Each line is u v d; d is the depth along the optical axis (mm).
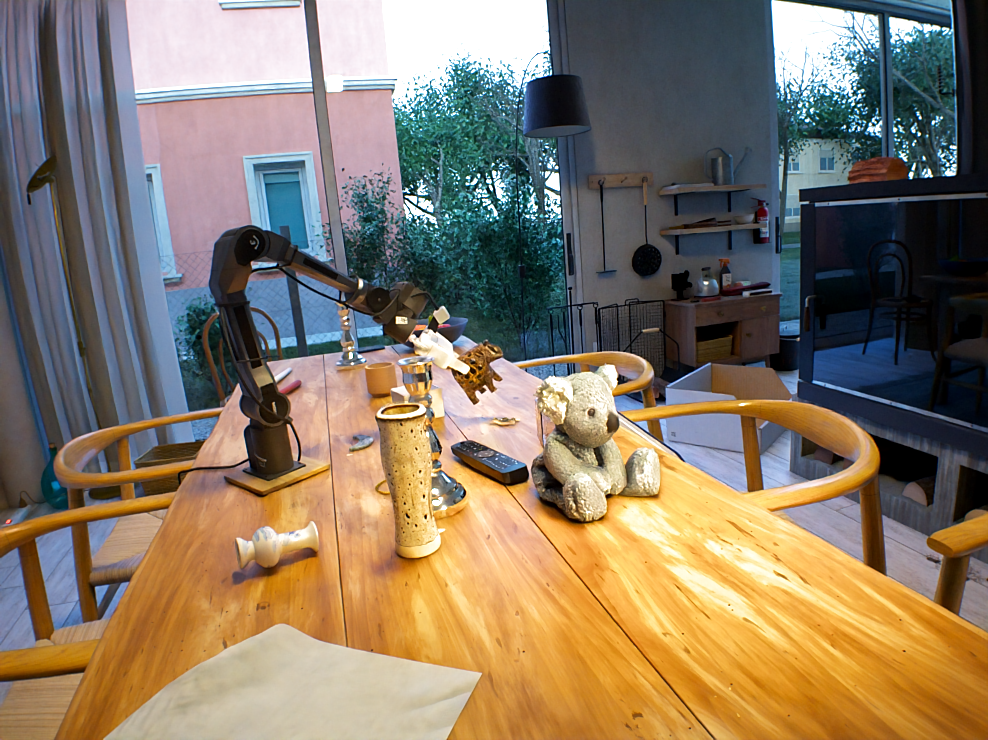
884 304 2053
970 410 1783
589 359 2137
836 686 470
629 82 3949
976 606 1589
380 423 711
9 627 1849
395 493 732
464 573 705
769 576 640
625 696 492
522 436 1166
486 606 637
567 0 3715
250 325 987
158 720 485
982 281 1686
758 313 4148
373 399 1550
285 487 1010
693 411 1452
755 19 4158
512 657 554
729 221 4233
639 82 3971
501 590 664
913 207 1877
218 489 1022
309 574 727
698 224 4082
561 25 3744
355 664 557
